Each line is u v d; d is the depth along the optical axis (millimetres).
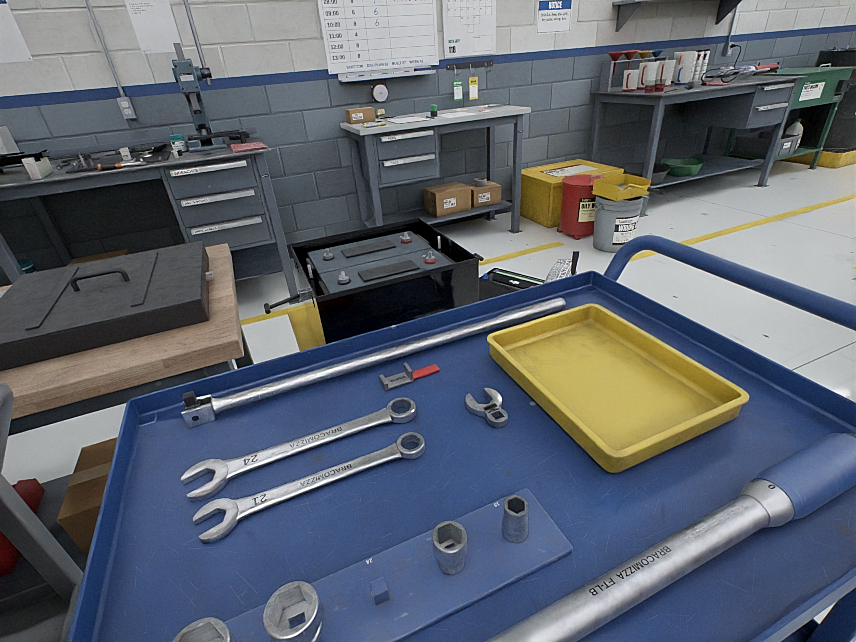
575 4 3390
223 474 501
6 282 2749
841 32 4645
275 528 447
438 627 359
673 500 443
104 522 441
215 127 2821
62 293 985
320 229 3383
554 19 3372
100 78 2500
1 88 2361
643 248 799
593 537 415
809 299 574
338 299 1001
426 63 3140
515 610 366
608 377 605
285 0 2678
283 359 660
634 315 746
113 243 2883
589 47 3593
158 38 2521
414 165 2966
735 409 514
